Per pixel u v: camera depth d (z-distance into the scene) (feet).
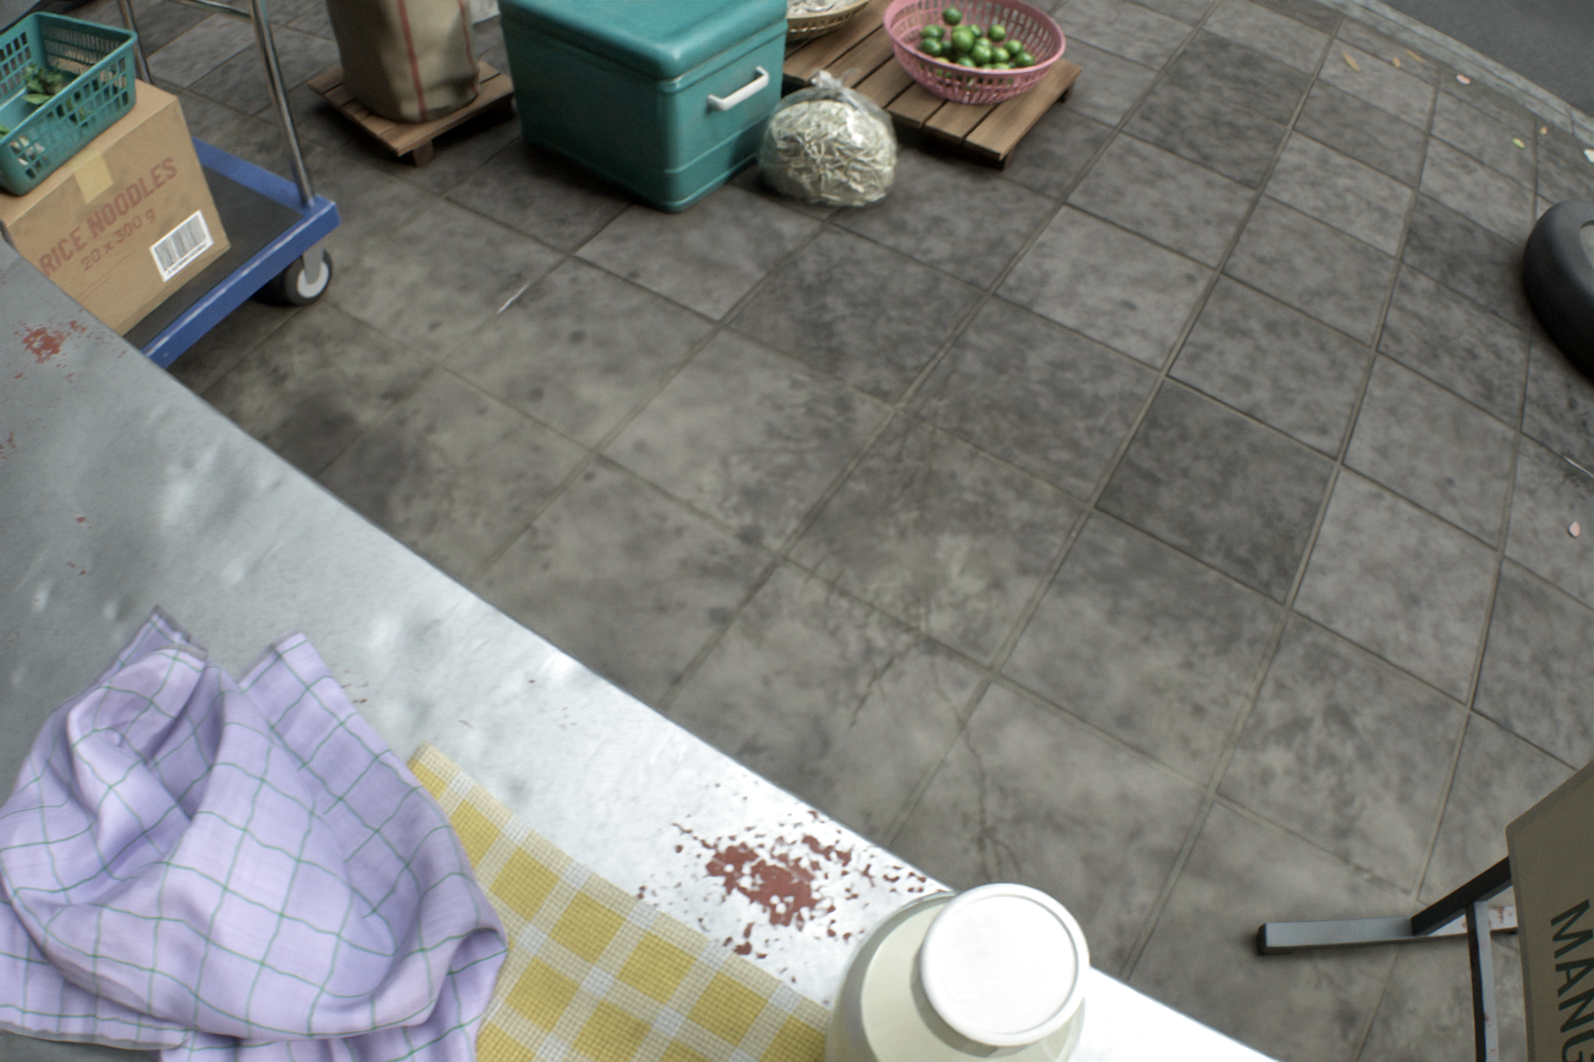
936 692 4.116
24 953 1.043
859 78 6.313
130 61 3.783
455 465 4.701
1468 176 6.567
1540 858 2.504
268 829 1.106
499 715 1.303
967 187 5.992
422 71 5.686
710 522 4.569
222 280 4.631
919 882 1.196
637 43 4.980
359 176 5.975
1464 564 4.534
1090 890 3.652
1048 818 3.816
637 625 4.253
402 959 1.017
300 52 6.937
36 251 3.724
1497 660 4.222
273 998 0.969
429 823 1.158
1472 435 5.031
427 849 1.132
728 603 4.325
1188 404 5.050
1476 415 5.121
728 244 5.615
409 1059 1.031
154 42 7.253
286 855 1.101
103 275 4.130
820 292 5.418
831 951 1.146
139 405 1.591
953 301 5.410
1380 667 4.209
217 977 0.977
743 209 5.795
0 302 1.756
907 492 4.673
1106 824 3.802
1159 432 4.936
